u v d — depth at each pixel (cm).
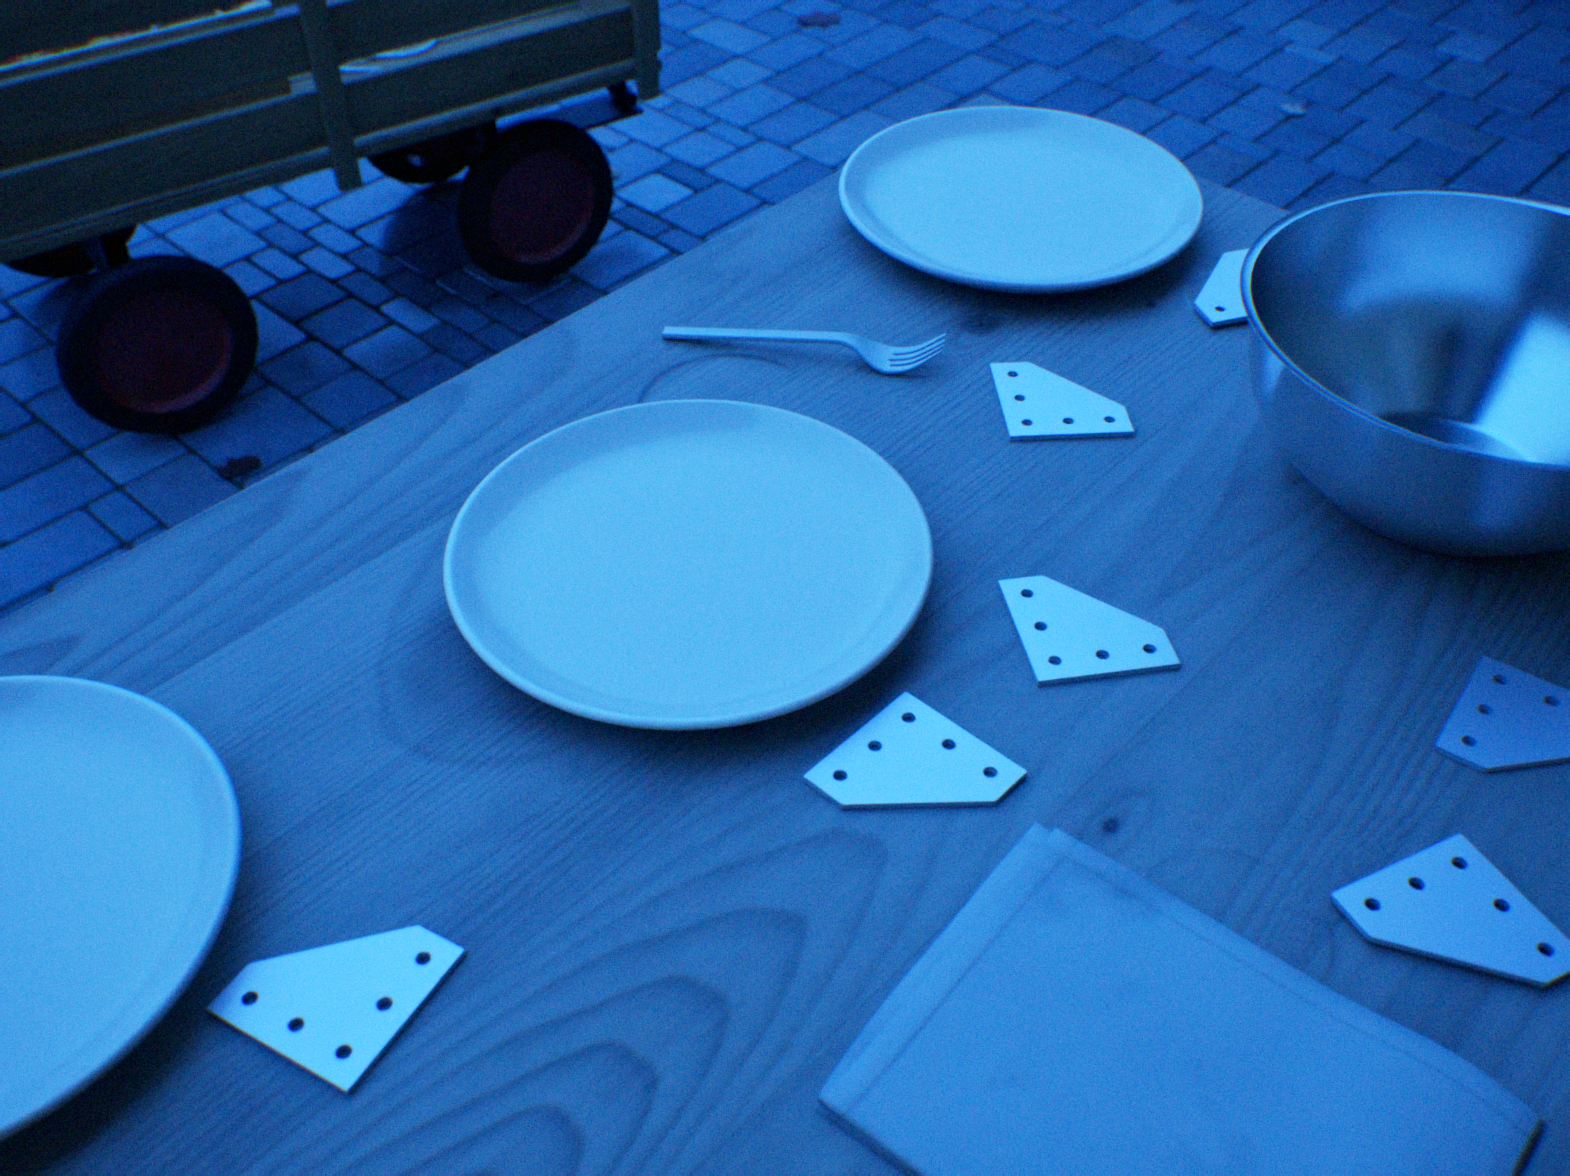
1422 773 58.2
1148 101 281.6
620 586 64.4
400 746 59.0
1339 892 53.6
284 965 51.5
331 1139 47.4
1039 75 289.2
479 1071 49.1
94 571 66.3
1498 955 51.7
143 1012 48.5
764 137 270.8
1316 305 73.6
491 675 61.8
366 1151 47.1
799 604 63.6
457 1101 48.3
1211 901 53.9
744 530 67.0
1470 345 74.3
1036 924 52.6
